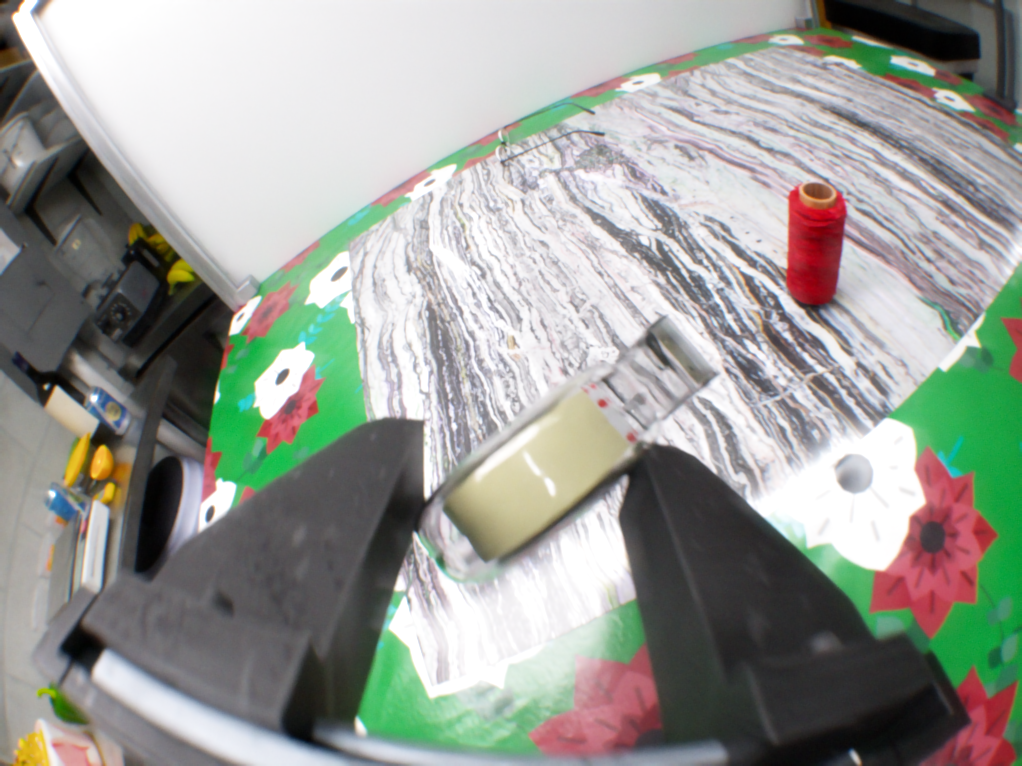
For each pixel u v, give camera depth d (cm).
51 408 60.3
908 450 18.4
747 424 23.5
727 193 35.4
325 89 49.6
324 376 41.5
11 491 50.5
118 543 48.6
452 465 29.5
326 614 5.4
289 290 57.9
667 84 54.8
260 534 6.6
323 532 7.0
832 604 6.2
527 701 19.1
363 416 35.8
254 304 61.4
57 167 75.7
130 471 59.1
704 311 29.1
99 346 102.3
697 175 38.4
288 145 52.9
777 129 39.1
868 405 20.8
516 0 49.1
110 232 120.0
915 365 20.5
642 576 9.3
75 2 17.1
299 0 38.4
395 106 55.5
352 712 5.6
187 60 36.6
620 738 16.5
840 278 26.1
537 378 31.1
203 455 129.6
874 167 30.7
